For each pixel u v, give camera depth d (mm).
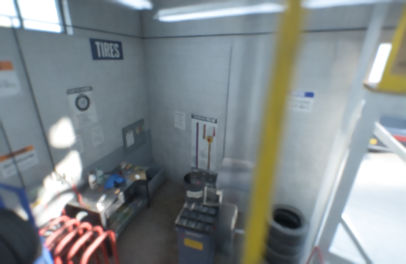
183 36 3335
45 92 2293
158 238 3262
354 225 3608
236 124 3346
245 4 1606
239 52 2961
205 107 3598
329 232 2179
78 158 2845
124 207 3480
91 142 3033
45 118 2331
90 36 2771
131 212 3438
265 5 1449
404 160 2328
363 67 1765
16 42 1918
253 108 3096
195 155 4067
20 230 1676
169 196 4242
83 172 2963
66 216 2781
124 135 3741
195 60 3425
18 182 2147
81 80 2725
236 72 3078
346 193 1968
